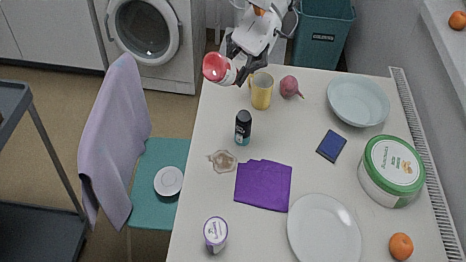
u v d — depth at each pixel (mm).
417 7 1460
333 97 1231
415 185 952
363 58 2101
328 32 2111
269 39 782
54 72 2369
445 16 1270
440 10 1294
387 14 1786
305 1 2303
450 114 1159
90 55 2180
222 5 2492
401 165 992
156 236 1695
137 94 1313
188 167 1039
